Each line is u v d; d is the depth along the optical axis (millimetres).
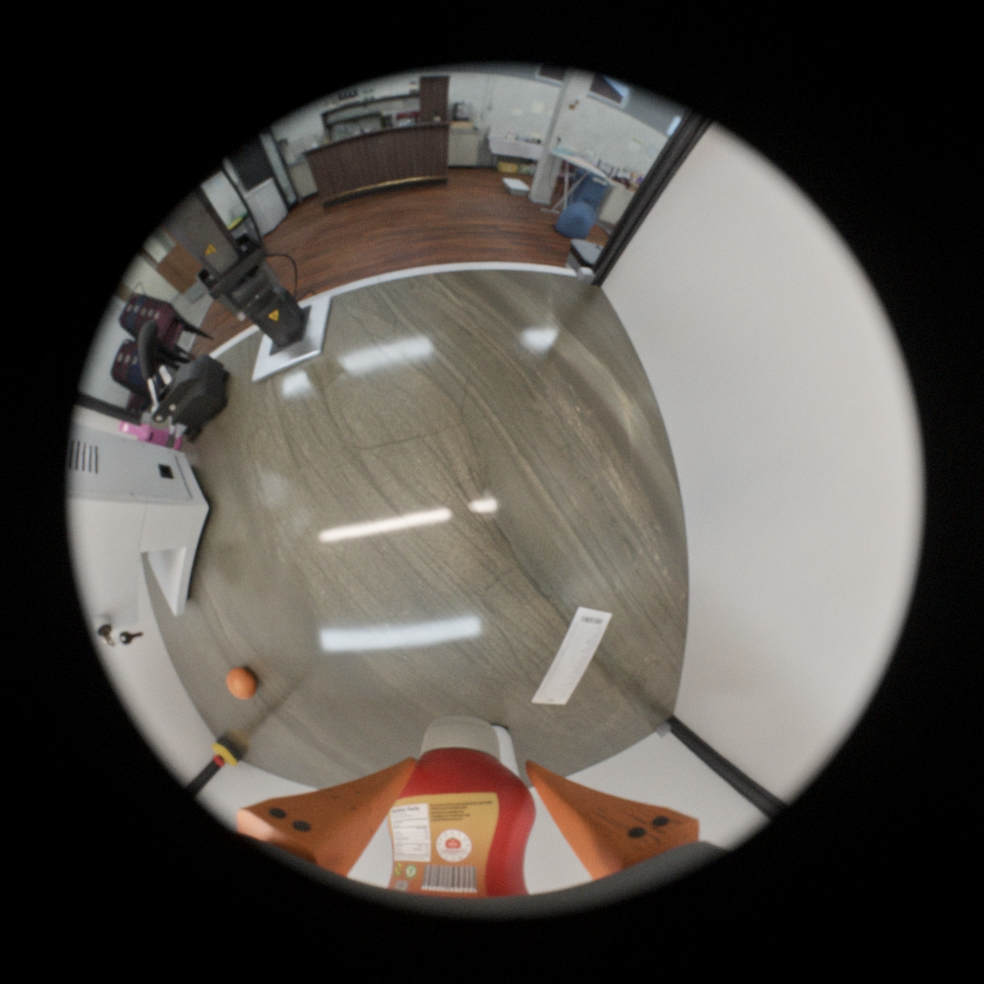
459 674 258
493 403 296
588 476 306
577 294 343
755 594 183
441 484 278
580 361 324
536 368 310
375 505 264
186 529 159
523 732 258
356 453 266
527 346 312
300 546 243
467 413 290
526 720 262
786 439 132
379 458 270
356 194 1211
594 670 284
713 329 184
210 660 169
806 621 92
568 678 277
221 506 220
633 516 312
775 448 150
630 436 324
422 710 243
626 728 282
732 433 211
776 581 151
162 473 120
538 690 269
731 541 233
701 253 133
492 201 1519
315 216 1179
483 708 256
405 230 1300
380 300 287
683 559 323
